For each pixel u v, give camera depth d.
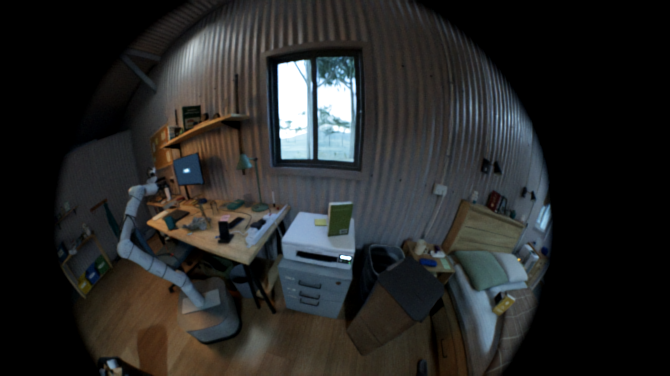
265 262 1.664
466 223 0.706
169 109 0.971
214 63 0.662
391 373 0.580
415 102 0.565
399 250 1.054
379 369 0.636
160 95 0.862
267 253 1.668
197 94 0.860
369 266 0.991
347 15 0.288
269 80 0.757
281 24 0.416
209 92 0.835
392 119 0.691
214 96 0.856
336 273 0.783
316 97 0.782
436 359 0.524
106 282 0.849
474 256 0.613
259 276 1.484
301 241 0.799
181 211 1.184
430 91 0.470
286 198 1.234
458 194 0.749
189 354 0.666
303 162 1.094
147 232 2.084
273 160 1.110
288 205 1.254
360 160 0.935
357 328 0.783
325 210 1.188
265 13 0.328
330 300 0.898
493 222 0.565
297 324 1.040
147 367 0.370
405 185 0.887
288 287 0.939
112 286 0.862
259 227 0.839
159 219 1.110
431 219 0.939
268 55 0.606
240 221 1.004
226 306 0.870
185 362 0.592
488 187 0.567
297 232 0.872
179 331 0.813
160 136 1.180
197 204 1.357
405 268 0.601
